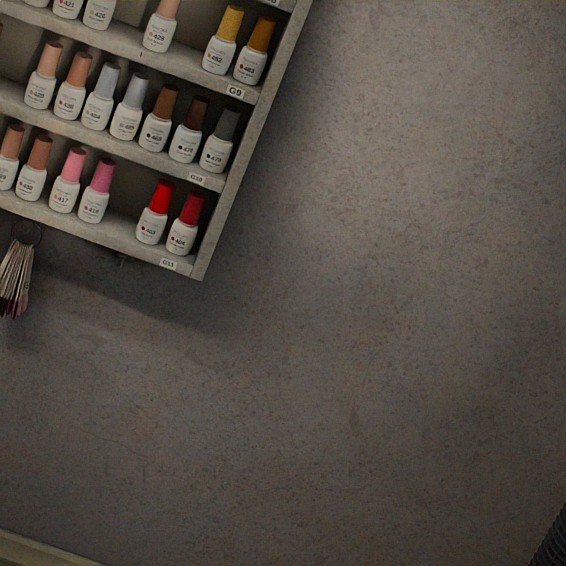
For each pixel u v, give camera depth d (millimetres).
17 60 1651
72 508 1939
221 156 1623
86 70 1595
